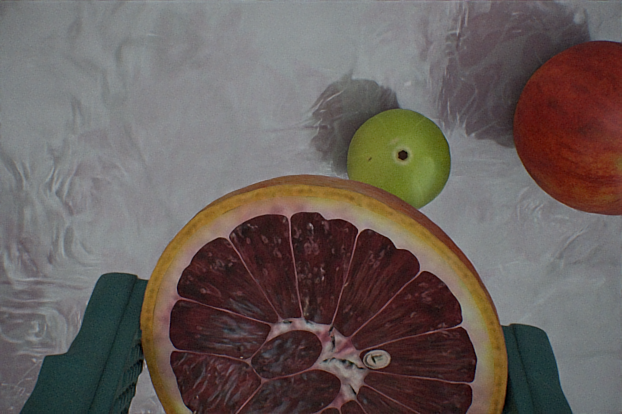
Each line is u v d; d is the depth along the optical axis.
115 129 0.380
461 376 0.209
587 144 0.401
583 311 0.522
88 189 0.386
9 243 0.382
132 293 0.225
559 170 0.412
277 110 0.404
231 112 0.396
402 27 0.411
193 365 0.218
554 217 0.487
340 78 0.409
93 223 0.392
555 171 0.413
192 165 0.399
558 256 0.499
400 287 0.205
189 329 0.215
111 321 0.214
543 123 0.413
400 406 0.213
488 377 0.208
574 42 0.449
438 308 0.206
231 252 0.209
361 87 0.415
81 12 0.357
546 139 0.412
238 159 0.406
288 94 0.403
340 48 0.404
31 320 0.398
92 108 0.373
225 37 0.383
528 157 0.425
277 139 0.409
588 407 0.555
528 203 0.477
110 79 0.371
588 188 0.409
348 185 0.205
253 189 0.205
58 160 0.376
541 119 0.414
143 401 0.436
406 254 0.203
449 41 0.423
